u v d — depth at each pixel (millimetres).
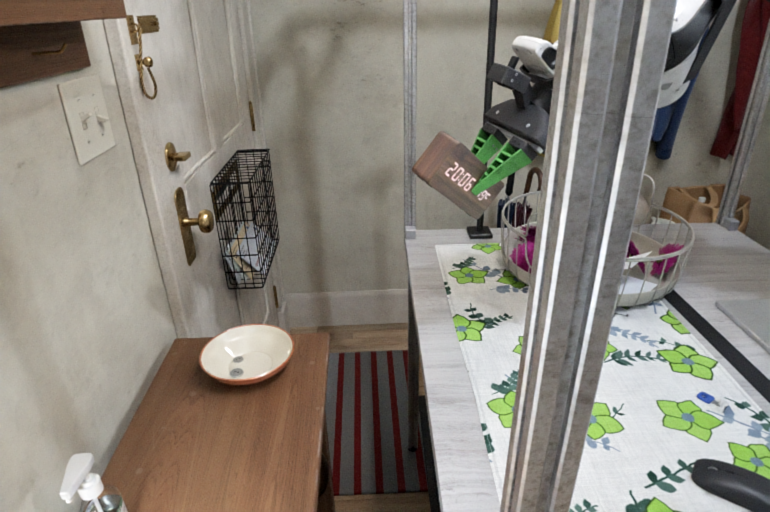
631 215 198
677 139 2112
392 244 2282
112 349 798
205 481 688
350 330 2408
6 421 551
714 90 2025
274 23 1860
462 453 708
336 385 2053
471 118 2044
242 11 1711
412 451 1735
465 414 775
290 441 751
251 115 1854
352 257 2303
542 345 227
